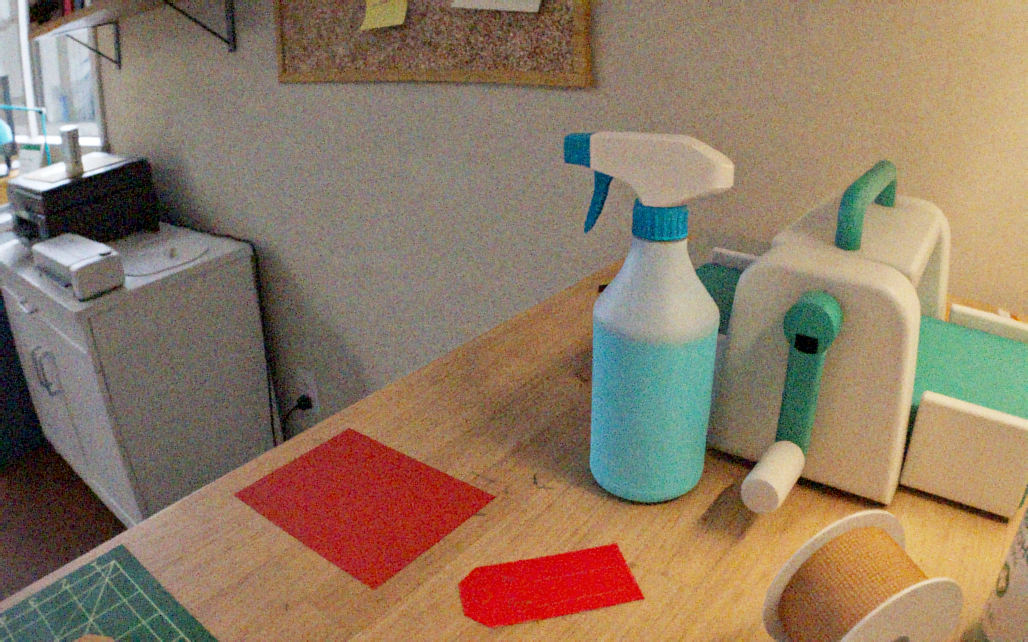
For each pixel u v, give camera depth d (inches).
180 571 15.64
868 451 16.42
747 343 17.60
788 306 16.55
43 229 61.56
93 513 71.90
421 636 14.12
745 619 14.09
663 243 15.73
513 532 17.11
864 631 10.21
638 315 15.91
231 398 65.39
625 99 37.83
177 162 70.22
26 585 60.22
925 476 16.75
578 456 19.89
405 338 56.39
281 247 62.79
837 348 16.10
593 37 37.49
